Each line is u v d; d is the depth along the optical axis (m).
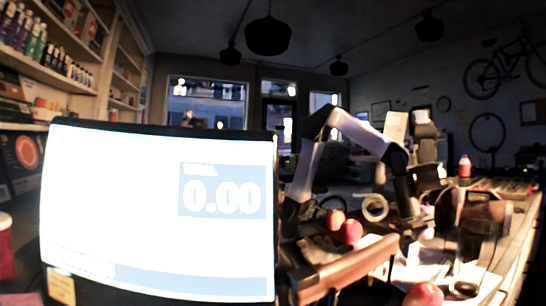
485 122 2.800
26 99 0.626
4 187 0.406
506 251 0.342
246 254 0.265
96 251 0.215
